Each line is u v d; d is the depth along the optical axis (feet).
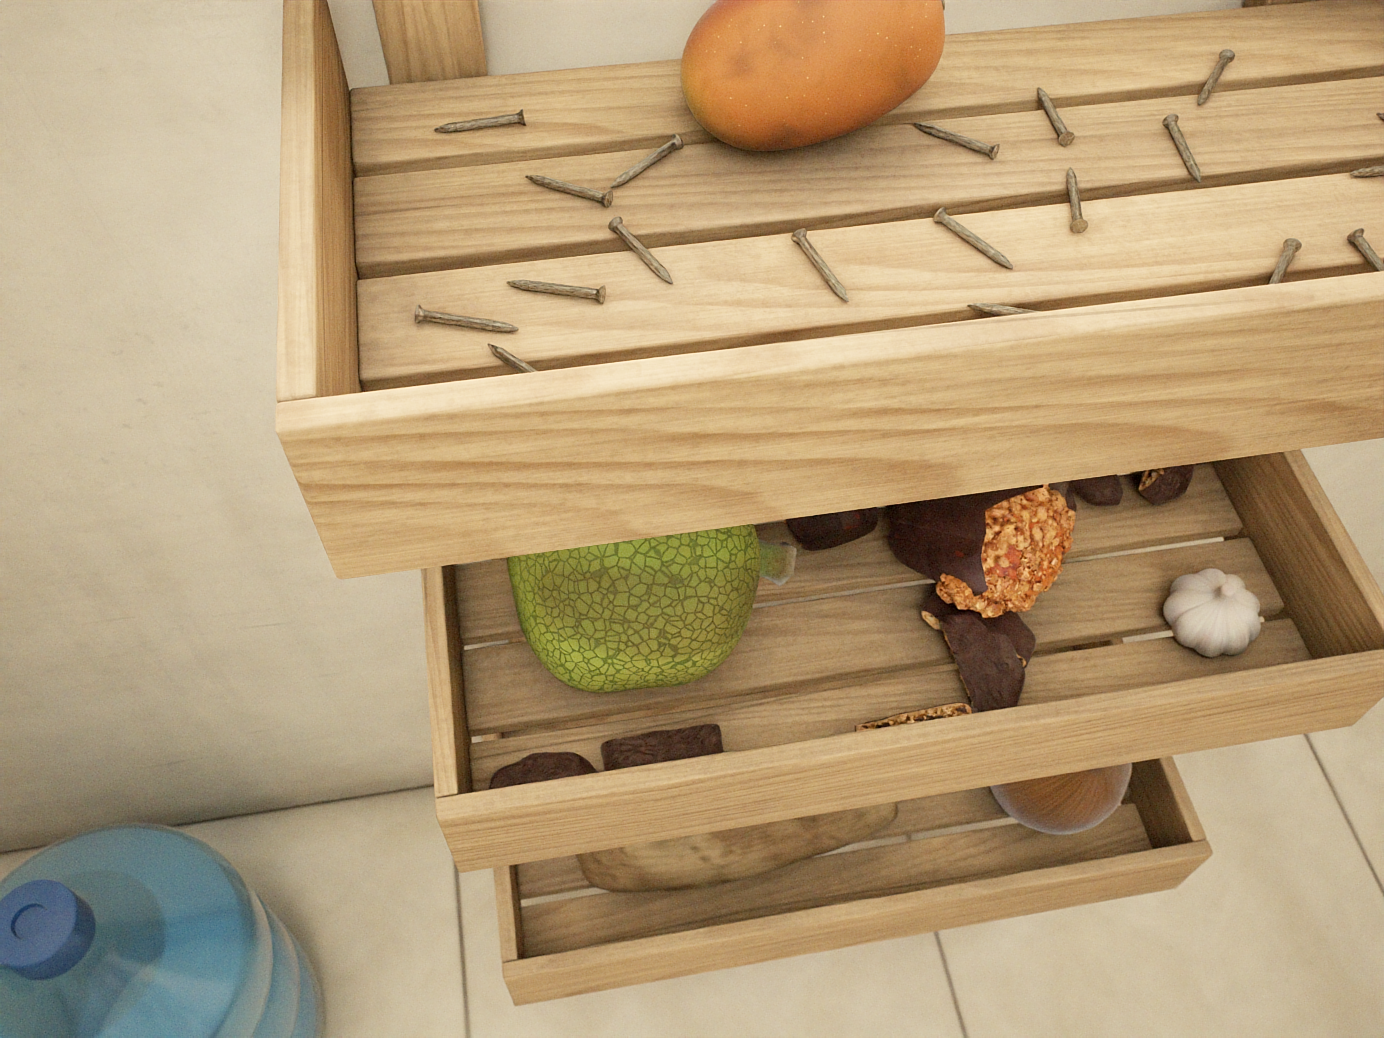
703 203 1.705
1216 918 3.917
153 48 1.814
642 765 2.259
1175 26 1.965
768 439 1.321
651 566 2.046
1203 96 1.846
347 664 3.374
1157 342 1.302
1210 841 4.061
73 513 2.647
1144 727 2.240
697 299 1.600
